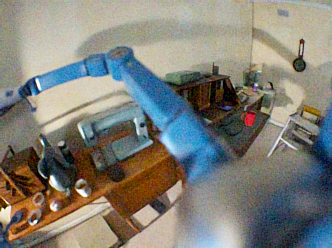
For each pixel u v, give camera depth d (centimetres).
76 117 72.5
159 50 97.9
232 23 151.5
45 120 57.6
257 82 244.0
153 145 83.7
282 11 144.0
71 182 50.8
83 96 71.8
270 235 8.8
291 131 129.5
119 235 89.0
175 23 96.5
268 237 8.7
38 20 33.8
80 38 56.6
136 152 78.0
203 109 128.7
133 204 72.0
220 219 10.7
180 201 18.6
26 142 50.1
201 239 10.1
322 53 127.0
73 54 57.8
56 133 64.9
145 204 80.0
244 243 7.8
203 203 13.2
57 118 63.2
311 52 141.9
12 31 24.8
